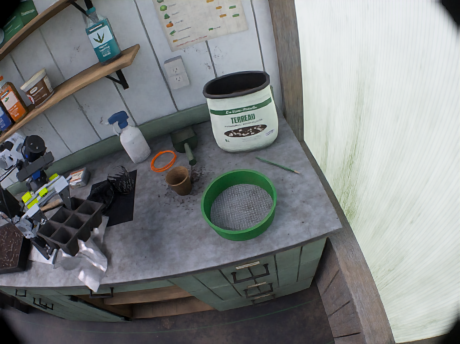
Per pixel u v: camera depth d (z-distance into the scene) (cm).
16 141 46.6
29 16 45.8
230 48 84.9
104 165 101.1
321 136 94.7
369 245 70.7
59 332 128.5
